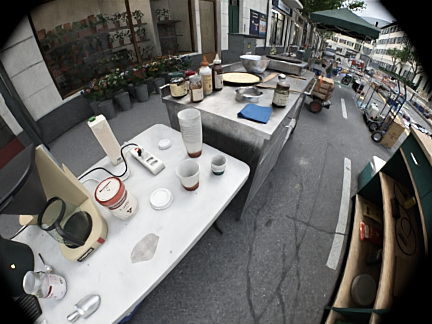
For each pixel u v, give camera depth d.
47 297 0.195
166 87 0.746
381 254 0.574
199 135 0.542
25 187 0.179
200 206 0.471
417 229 0.444
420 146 0.410
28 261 0.268
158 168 0.561
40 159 0.274
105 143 0.527
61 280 0.263
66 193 0.372
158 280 0.330
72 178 0.404
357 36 2.877
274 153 0.989
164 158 0.631
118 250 0.371
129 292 0.291
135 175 0.572
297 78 0.998
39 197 0.226
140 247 0.381
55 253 0.334
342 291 0.599
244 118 0.565
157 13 2.838
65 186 0.363
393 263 0.389
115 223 0.431
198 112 0.513
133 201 0.442
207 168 0.581
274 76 1.013
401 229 0.492
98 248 0.369
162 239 0.399
